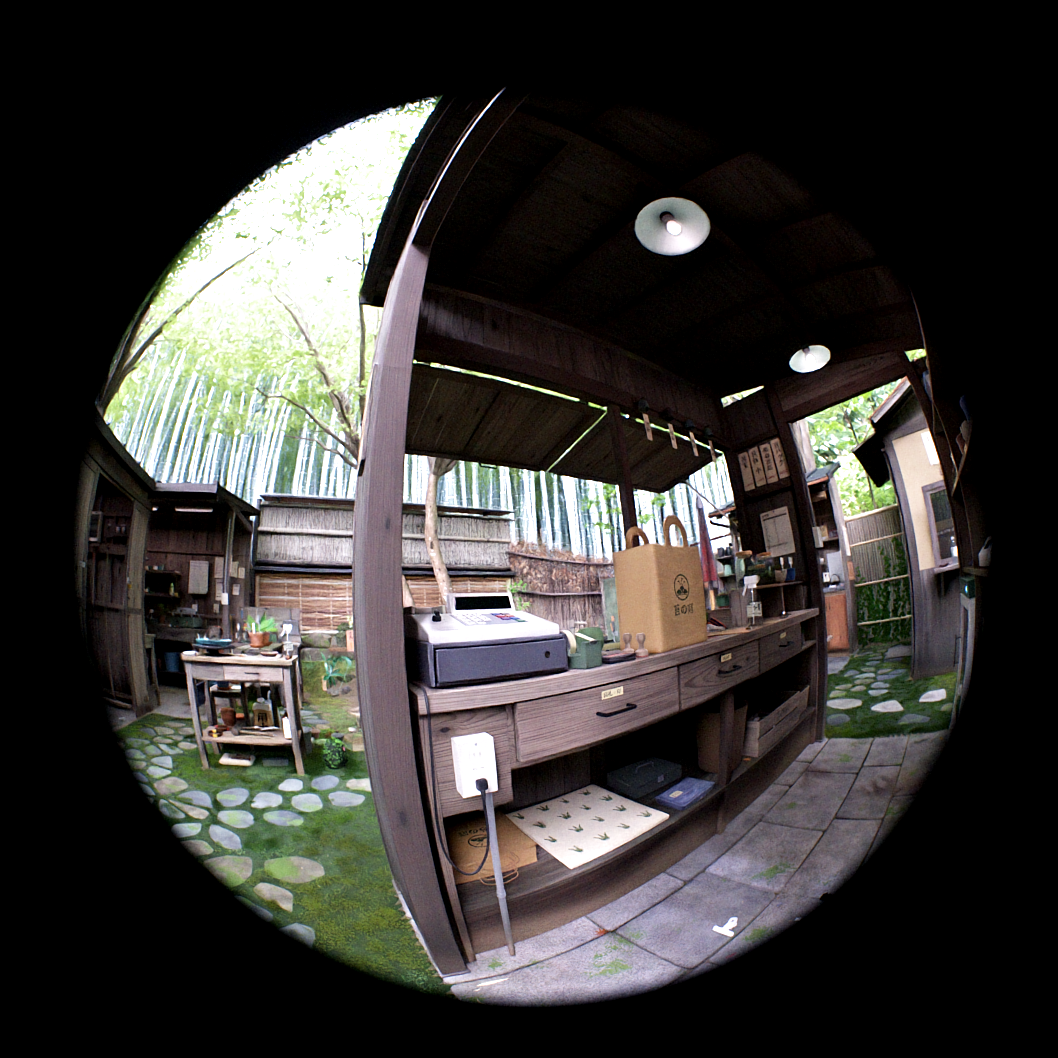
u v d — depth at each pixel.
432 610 1.020
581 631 1.048
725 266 1.203
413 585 5.763
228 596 3.140
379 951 0.474
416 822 0.548
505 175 0.841
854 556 3.755
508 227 1.135
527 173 0.832
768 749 1.274
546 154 0.732
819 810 0.914
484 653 0.739
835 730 1.587
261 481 6.687
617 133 0.593
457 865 0.699
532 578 6.509
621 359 1.921
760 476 2.141
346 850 1.014
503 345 1.509
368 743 0.819
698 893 0.715
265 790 1.359
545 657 0.806
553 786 1.239
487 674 0.732
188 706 2.436
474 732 0.687
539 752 0.730
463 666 0.711
